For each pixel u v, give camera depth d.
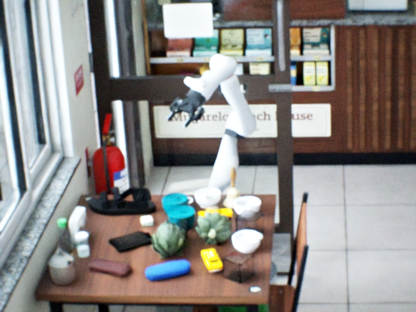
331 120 6.139
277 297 4.038
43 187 4.055
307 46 6.056
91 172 4.716
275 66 4.657
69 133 4.334
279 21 4.505
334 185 6.008
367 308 4.762
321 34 6.088
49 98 4.247
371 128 6.133
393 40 5.907
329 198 5.855
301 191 5.958
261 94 4.716
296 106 6.122
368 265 5.131
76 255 3.817
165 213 4.104
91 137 4.722
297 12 5.893
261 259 3.723
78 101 4.477
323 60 6.057
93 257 3.797
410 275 5.014
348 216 5.637
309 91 6.082
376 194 5.868
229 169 4.329
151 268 3.628
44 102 4.229
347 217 5.626
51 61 4.186
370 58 5.964
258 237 3.731
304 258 3.621
